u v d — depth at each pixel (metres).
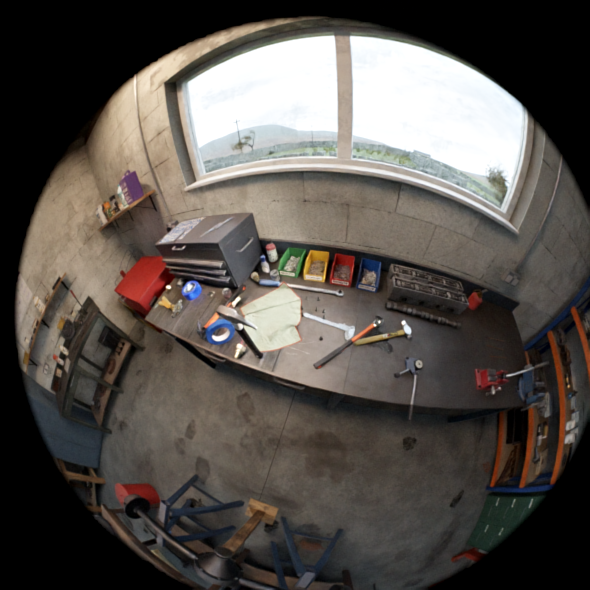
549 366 0.596
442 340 0.675
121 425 1.013
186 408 1.295
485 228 0.529
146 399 1.285
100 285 1.187
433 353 0.645
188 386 1.428
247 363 0.659
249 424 1.258
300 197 0.767
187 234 0.749
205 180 0.756
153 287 1.047
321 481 0.975
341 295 0.825
